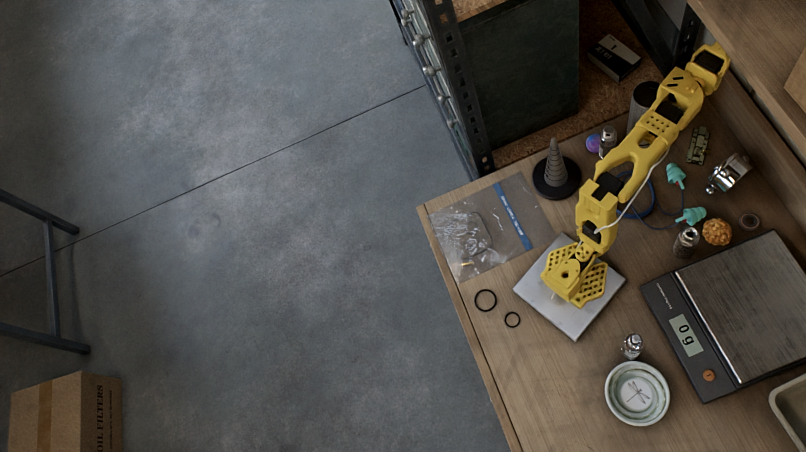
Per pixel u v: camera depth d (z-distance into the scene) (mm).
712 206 1057
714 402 939
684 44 1104
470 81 975
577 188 1121
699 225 1050
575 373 1000
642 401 954
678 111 854
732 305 949
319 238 2228
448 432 1866
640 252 1054
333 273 2161
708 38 1103
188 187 2450
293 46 2623
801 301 930
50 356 2283
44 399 1990
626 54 1275
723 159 1086
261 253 2257
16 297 2424
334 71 2519
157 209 2441
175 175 2489
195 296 2247
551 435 971
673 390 958
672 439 932
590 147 1123
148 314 2261
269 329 2130
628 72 1275
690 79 866
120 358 2214
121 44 2865
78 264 2421
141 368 2180
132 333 2244
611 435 952
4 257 2517
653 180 1099
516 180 1157
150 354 2194
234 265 2262
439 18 831
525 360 1025
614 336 1009
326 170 2337
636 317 1013
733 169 1007
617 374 971
